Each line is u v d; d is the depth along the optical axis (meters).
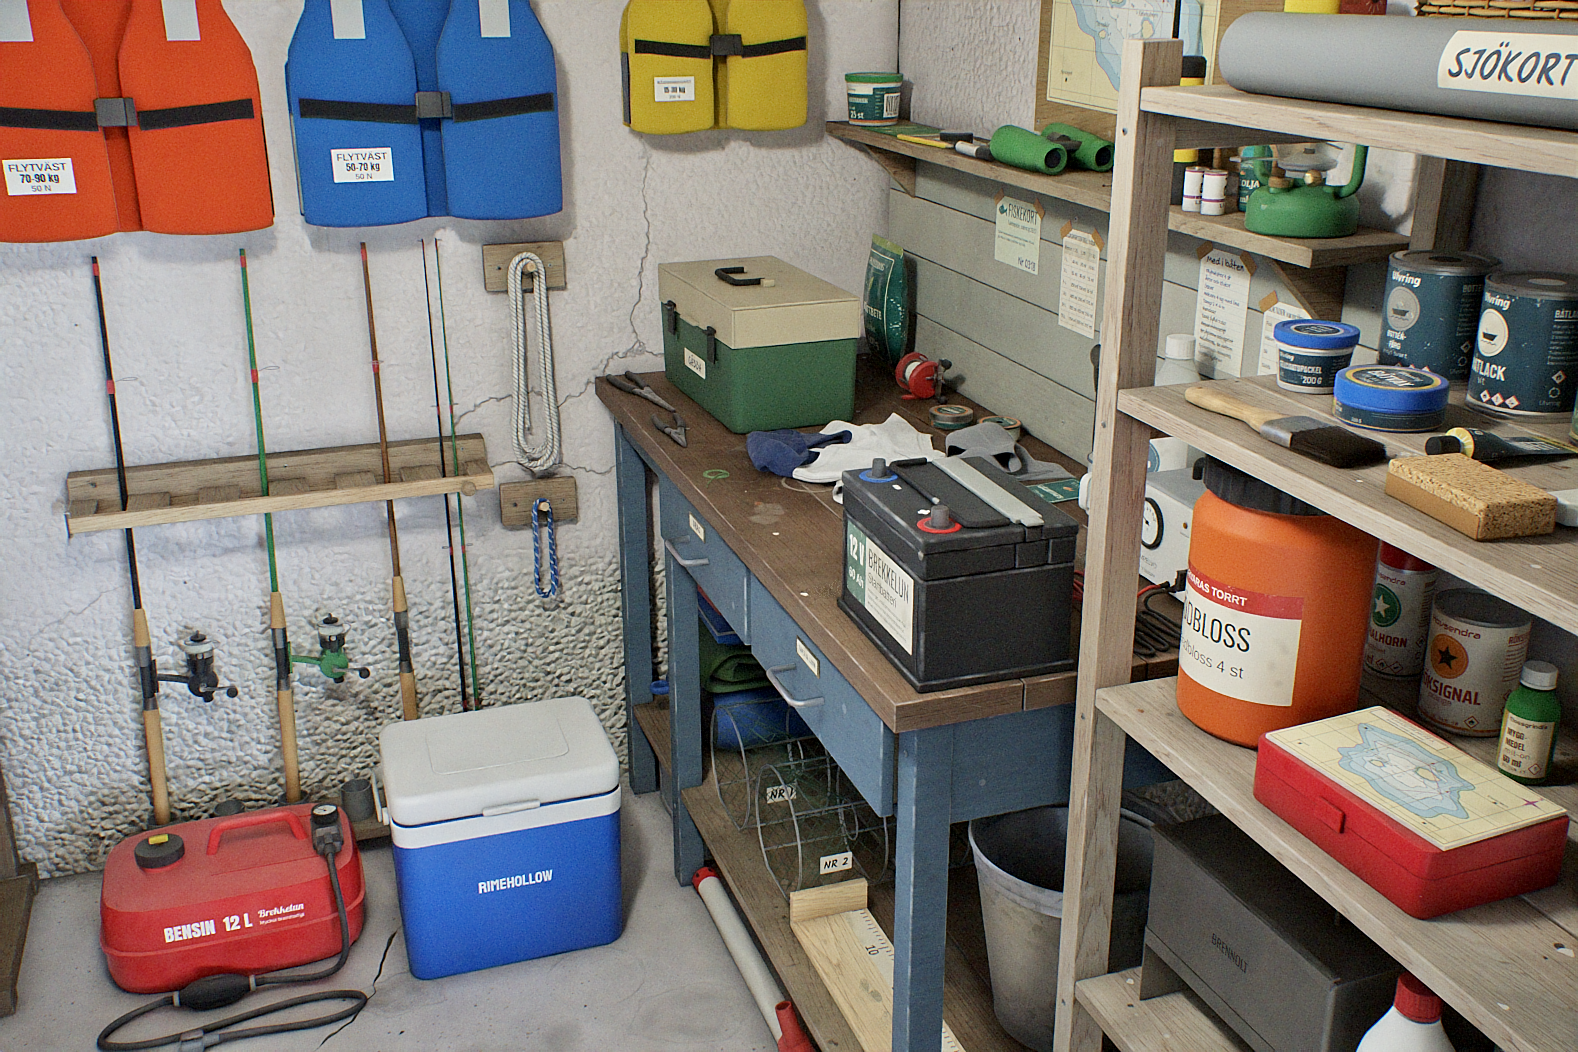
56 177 2.298
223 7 2.439
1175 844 1.573
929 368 2.628
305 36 2.352
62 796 2.763
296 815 2.599
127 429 2.597
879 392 2.713
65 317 2.507
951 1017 2.117
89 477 2.553
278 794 2.893
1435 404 1.337
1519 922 1.208
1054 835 2.181
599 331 2.814
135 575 2.609
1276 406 1.422
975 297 2.600
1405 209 1.652
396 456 2.714
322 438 2.709
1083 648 1.599
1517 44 1.013
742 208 2.834
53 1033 2.401
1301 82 1.216
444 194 2.560
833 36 2.786
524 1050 2.356
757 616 2.047
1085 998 1.693
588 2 2.623
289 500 2.574
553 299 2.767
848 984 2.161
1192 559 1.478
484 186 2.514
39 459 2.564
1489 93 1.036
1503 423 1.376
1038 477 2.264
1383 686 1.595
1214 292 1.953
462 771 2.473
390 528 2.735
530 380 2.800
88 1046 2.372
